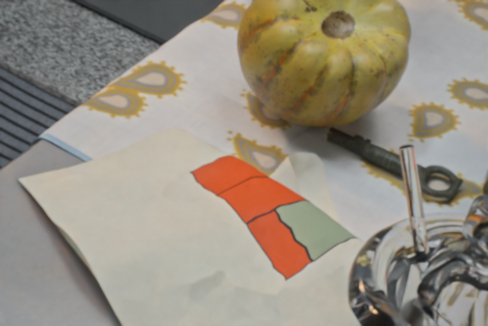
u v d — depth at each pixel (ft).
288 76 2.403
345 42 2.429
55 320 2.114
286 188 2.282
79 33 7.106
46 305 2.136
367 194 2.466
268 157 2.506
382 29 2.462
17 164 2.388
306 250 2.169
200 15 6.867
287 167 2.374
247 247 2.186
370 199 2.457
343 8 2.455
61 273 2.196
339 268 2.127
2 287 2.152
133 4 7.070
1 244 2.227
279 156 2.513
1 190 2.329
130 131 2.504
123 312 2.115
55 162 2.408
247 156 2.498
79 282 2.186
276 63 2.412
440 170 2.517
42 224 2.279
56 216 2.253
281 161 2.503
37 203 2.317
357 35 2.445
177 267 2.161
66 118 2.515
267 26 2.412
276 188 2.274
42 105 6.541
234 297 2.137
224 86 2.658
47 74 6.786
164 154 2.385
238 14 2.852
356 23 2.457
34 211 2.300
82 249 2.163
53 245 2.243
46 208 2.268
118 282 2.134
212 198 2.267
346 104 2.438
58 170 2.379
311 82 2.396
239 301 2.133
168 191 2.309
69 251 2.238
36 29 7.075
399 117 2.667
